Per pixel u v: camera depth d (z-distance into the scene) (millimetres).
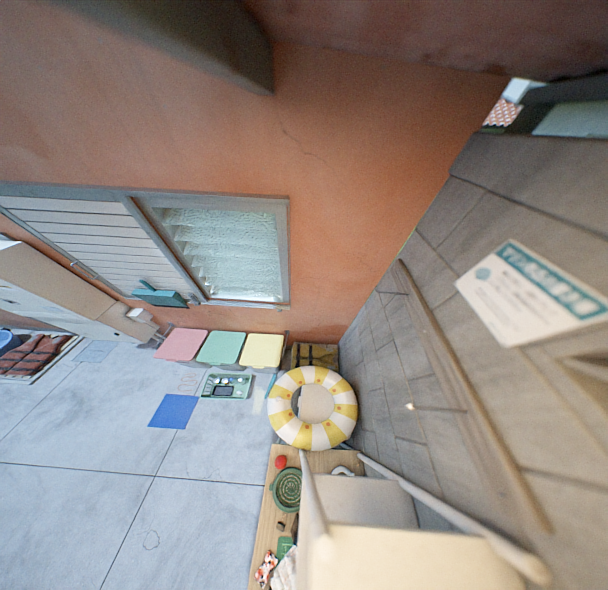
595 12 192
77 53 391
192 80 412
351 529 303
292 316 1395
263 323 1545
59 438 1459
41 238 819
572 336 259
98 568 1047
